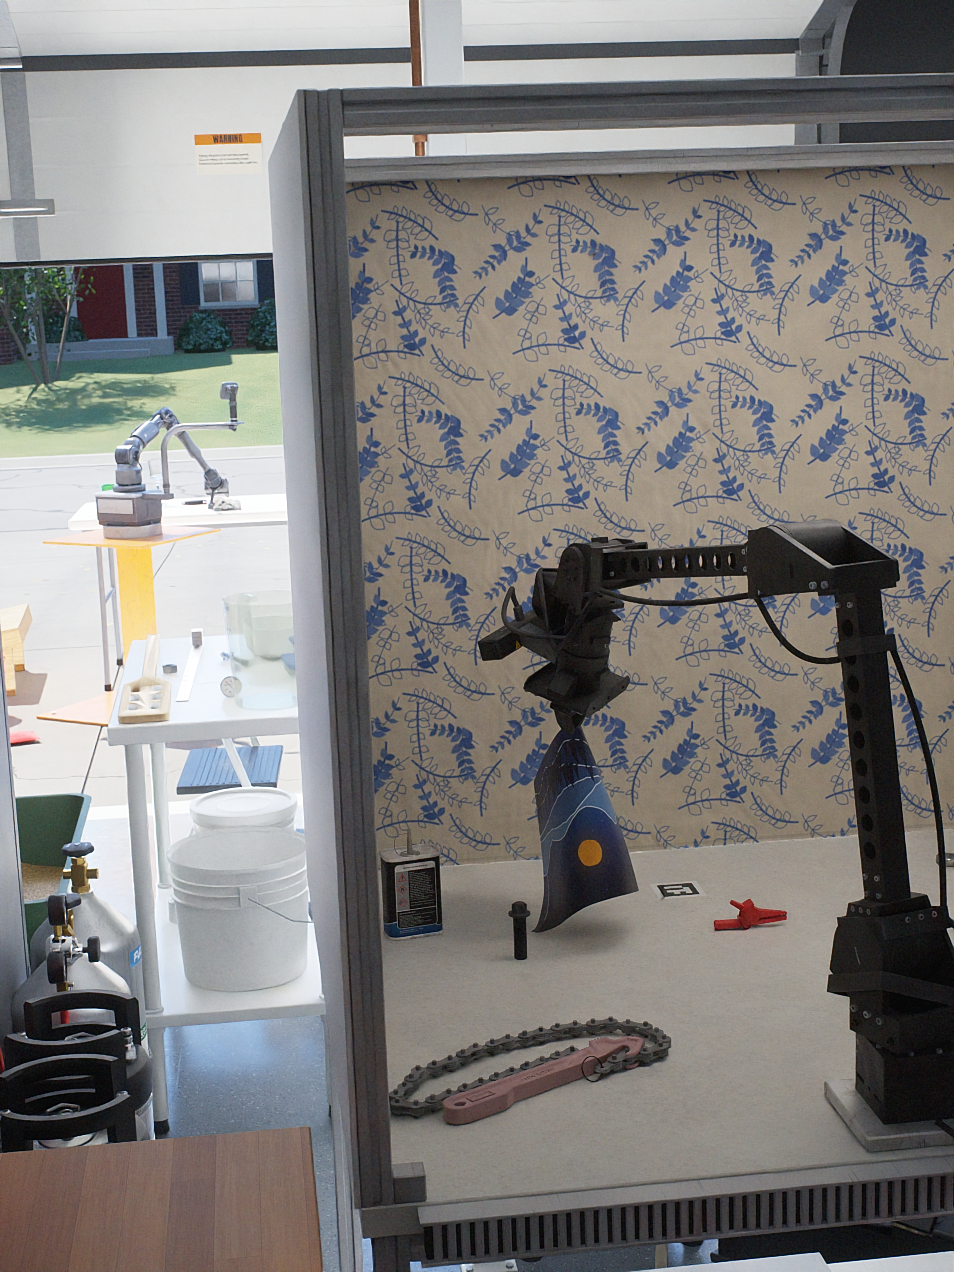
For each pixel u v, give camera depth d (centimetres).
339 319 155.5
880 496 265.3
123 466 743.4
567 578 223.0
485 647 229.4
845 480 264.2
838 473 263.9
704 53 593.0
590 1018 211.1
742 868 261.1
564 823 233.8
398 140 577.5
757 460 262.1
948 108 158.8
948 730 273.1
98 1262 157.6
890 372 262.3
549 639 225.8
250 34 551.7
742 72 585.5
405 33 558.5
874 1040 180.8
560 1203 170.3
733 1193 171.1
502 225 251.7
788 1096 189.6
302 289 163.1
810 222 257.0
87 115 564.4
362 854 164.7
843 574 179.1
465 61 574.6
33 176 566.5
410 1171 171.0
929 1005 183.8
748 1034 205.1
